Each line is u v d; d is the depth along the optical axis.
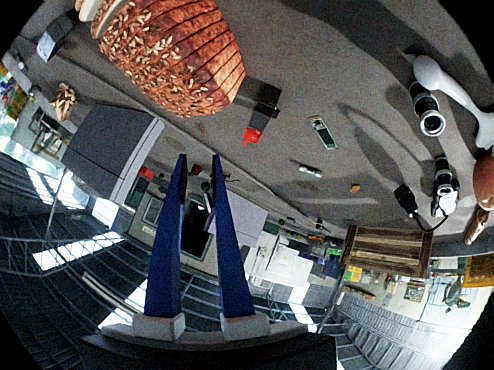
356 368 2.629
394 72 0.091
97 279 4.151
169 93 0.146
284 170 0.420
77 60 0.182
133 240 4.230
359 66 0.112
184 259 4.434
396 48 0.066
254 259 6.354
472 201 0.099
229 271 0.071
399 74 0.088
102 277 4.426
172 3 0.064
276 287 8.642
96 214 8.255
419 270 0.286
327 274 1.190
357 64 0.111
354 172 0.292
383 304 4.490
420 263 0.295
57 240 2.901
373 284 5.875
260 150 0.372
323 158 0.300
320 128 0.229
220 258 0.074
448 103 0.061
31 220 3.306
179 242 0.094
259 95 0.218
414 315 2.522
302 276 6.361
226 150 0.437
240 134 0.339
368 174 0.274
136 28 0.069
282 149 0.332
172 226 0.080
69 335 1.143
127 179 0.346
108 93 0.319
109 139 0.347
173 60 0.104
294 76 0.165
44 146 1.184
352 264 0.543
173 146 0.554
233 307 0.061
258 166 0.459
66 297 2.313
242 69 0.173
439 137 0.104
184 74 0.118
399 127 0.145
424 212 0.264
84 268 4.139
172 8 0.068
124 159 0.329
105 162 0.327
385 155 0.204
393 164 0.210
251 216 0.940
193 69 0.116
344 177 0.327
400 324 2.913
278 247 6.482
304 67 0.147
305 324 0.060
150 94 0.156
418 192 0.223
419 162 0.165
